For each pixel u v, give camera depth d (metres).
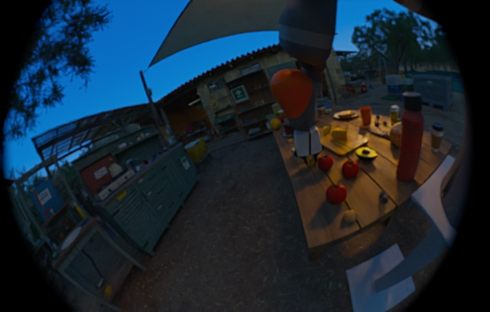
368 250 0.421
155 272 0.784
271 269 0.682
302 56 0.232
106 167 1.187
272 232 1.015
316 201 0.342
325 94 6.031
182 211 1.786
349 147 0.463
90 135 3.148
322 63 0.258
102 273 0.566
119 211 0.895
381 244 0.379
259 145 3.226
